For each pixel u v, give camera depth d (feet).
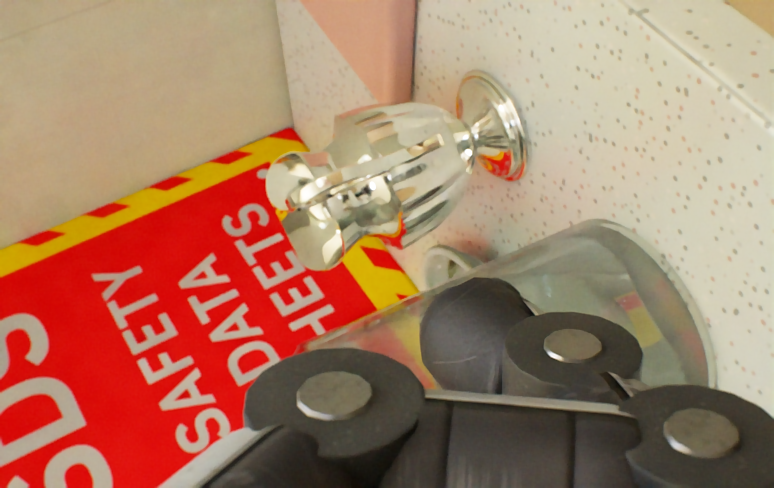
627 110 1.158
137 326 2.031
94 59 1.987
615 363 0.466
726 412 0.320
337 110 2.045
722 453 0.302
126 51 2.013
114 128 2.124
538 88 1.312
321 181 1.191
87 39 1.949
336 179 1.196
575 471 0.304
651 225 1.215
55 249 2.164
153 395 1.929
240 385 1.936
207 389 1.933
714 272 1.142
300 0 1.802
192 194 2.250
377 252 2.127
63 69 1.966
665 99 1.088
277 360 1.968
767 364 1.128
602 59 1.159
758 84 0.996
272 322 2.025
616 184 1.245
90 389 1.942
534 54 1.285
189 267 2.120
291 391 0.328
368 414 0.317
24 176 2.087
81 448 1.863
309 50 2.041
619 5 1.092
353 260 2.116
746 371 1.169
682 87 1.054
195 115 2.215
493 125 1.398
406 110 1.363
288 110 2.349
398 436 0.308
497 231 1.611
